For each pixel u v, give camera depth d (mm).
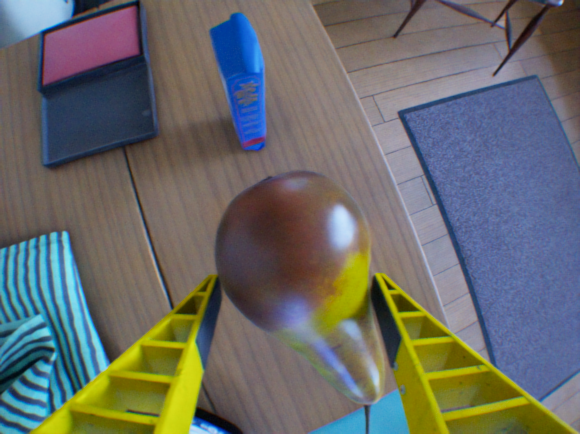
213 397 224
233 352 231
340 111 267
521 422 73
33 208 232
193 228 242
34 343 194
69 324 203
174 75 260
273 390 229
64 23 243
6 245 225
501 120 1304
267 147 257
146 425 71
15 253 210
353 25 1313
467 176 1244
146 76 254
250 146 248
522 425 72
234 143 255
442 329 103
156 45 263
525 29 1044
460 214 1215
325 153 260
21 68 249
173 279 235
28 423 169
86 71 241
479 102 1306
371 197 258
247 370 230
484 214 1225
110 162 244
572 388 1152
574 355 1171
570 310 1201
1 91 244
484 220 1221
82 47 242
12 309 199
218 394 225
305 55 273
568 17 1494
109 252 234
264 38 272
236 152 254
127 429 73
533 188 1269
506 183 1258
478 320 1161
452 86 1311
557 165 1304
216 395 225
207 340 114
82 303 214
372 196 258
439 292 1166
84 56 241
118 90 250
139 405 91
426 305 248
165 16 268
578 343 1181
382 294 125
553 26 1464
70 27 244
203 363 107
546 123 1334
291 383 231
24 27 365
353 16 1322
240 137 225
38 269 206
